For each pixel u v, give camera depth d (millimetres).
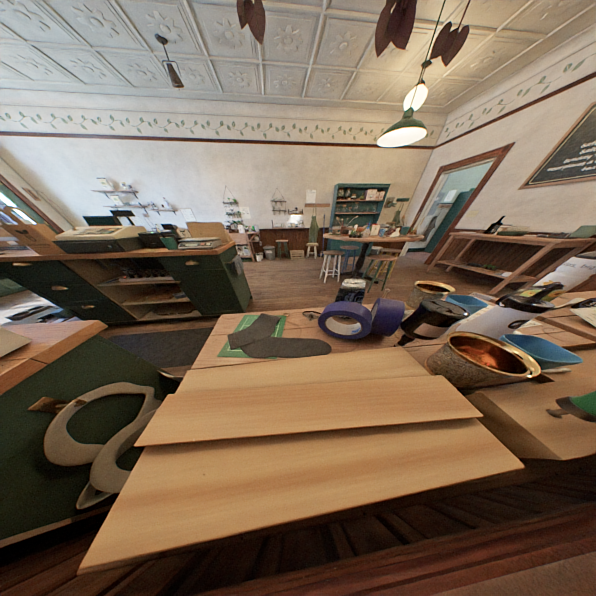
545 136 1804
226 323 421
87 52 1602
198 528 111
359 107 2451
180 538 107
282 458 143
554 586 79
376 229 1792
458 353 211
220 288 1292
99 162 2647
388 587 82
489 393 188
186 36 1474
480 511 173
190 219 3418
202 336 1365
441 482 128
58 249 938
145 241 1067
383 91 2151
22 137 2368
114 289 1282
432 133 2852
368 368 228
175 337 1358
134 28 1404
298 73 1862
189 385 208
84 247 925
